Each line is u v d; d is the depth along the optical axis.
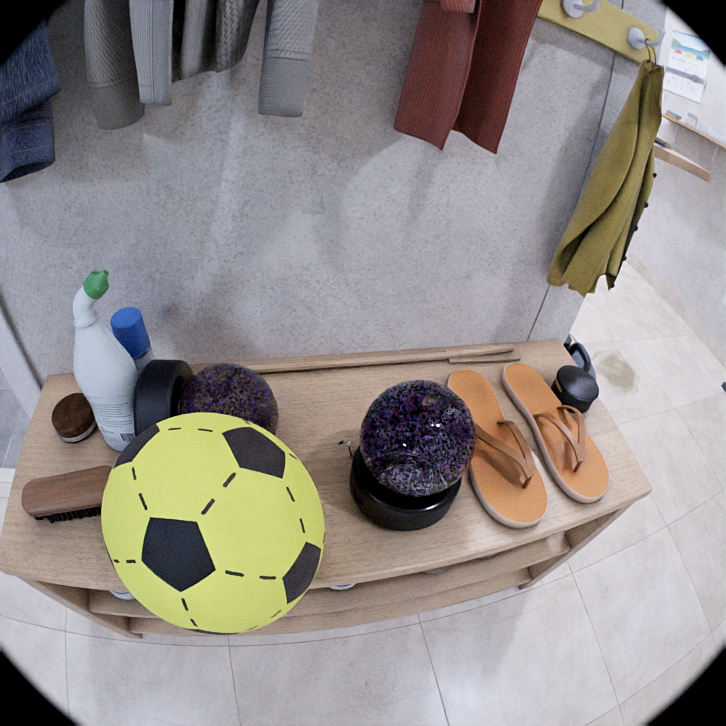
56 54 0.256
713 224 1.452
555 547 0.625
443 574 0.590
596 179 0.453
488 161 0.471
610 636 0.674
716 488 0.979
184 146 0.388
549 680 0.613
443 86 0.335
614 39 0.334
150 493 0.242
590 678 0.600
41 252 0.414
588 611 0.733
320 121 0.405
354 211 0.492
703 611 0.667
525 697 0.589
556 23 0.327
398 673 0.645
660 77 0.313
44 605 0.599
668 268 1.841
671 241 1.782
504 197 0.512
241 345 0.600
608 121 0.440
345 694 0.604
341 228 0.505
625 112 0.379
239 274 0.519
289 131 0.406
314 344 0.627
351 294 0.578
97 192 0.391
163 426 0.294
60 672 0.493
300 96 0.278
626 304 1.776
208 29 0.239
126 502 0.243
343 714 0.570
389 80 0.383
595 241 0.490
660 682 0.546
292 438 0.520
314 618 0.665
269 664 0.637
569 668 0.629
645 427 1.180
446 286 0.600
